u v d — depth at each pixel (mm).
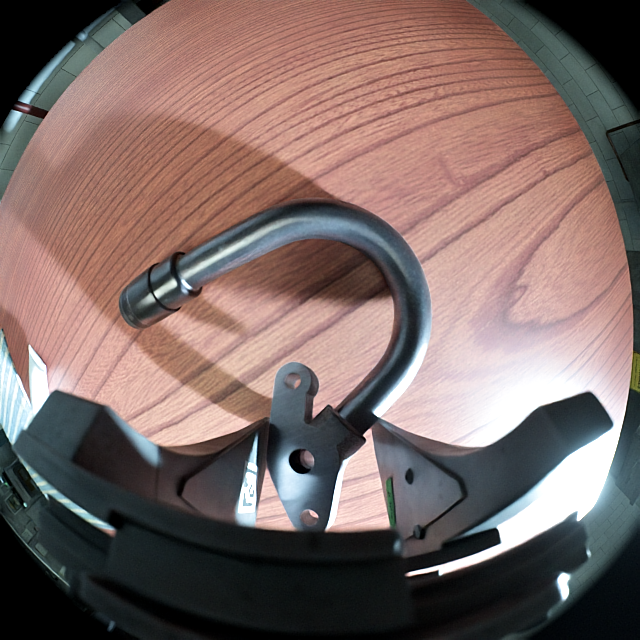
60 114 104
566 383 149
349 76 113
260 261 140
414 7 86
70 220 135
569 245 128
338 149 126
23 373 175
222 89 116
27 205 128
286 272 141
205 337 150
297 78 114
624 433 663
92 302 148
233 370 153
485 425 157
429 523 55
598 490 195
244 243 112
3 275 147
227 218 135
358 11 93
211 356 152
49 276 145
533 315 140
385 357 127
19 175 117
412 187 129
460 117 115
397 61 107
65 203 131
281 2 89
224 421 161
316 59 110
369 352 148
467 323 143
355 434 113
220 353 151
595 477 183
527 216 127
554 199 122
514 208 126
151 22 82
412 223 133
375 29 99
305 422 119
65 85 188
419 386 152
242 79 114
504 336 144
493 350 146
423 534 58
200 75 111
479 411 155
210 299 145
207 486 55
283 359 151
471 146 120
